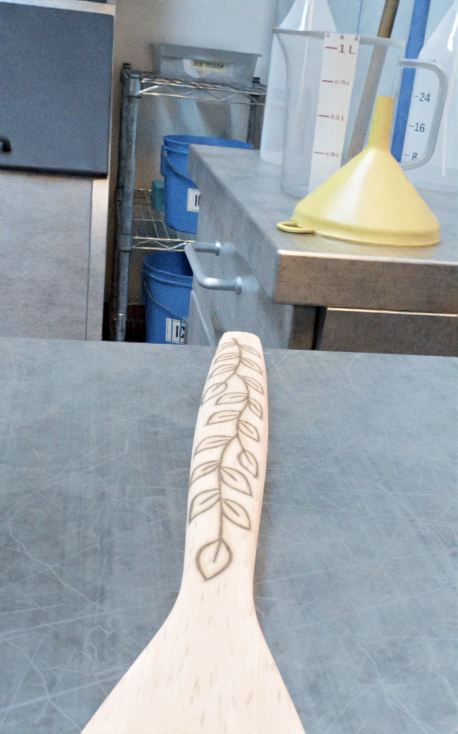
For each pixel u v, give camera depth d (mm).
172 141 2174
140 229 2909
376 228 627
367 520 245
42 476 249
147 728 151
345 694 176
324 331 605
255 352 329
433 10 1436
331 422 309
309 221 650
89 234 2081
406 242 635
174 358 355
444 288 609
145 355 354
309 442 291
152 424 291
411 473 277
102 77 2105
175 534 227
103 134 2046
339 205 641
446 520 250
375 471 275
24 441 269
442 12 1398
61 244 2077
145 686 161
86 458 262
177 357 356
